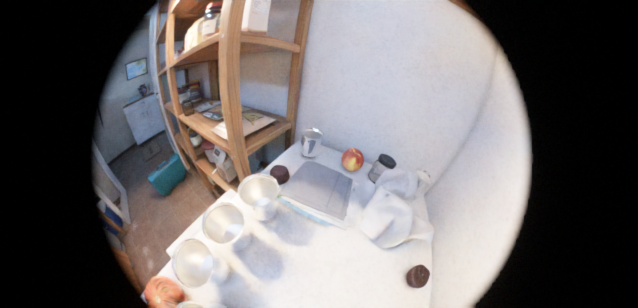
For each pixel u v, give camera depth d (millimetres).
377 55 295
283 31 352
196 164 706
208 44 167
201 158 720
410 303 109
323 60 374
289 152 442
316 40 339
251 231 220
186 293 80
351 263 195
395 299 125
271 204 206
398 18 192
